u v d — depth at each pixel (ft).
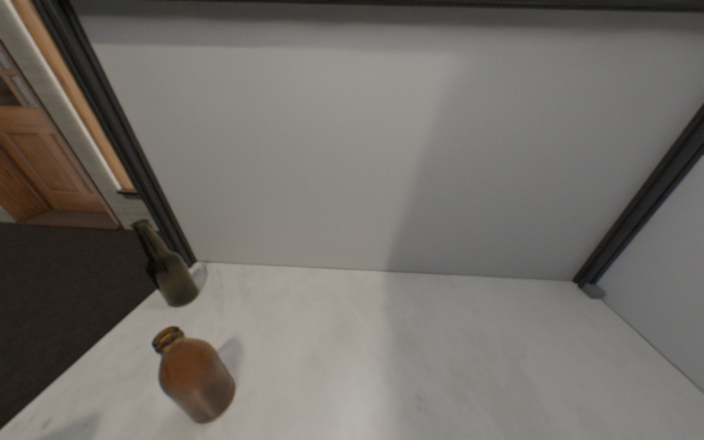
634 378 1.271
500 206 1.594
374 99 1.273
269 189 1.605
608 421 1.097
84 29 1.162
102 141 5.372
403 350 1.372
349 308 1.627
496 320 1.575
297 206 1.669
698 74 1.148
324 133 1.384
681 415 1.126
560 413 1.119
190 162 1.523
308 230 1.782
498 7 1.036
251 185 1.594
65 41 1.111
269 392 1.162
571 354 1.380
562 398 1.176
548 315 1.623
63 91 4.840
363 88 1.247
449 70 1.186
